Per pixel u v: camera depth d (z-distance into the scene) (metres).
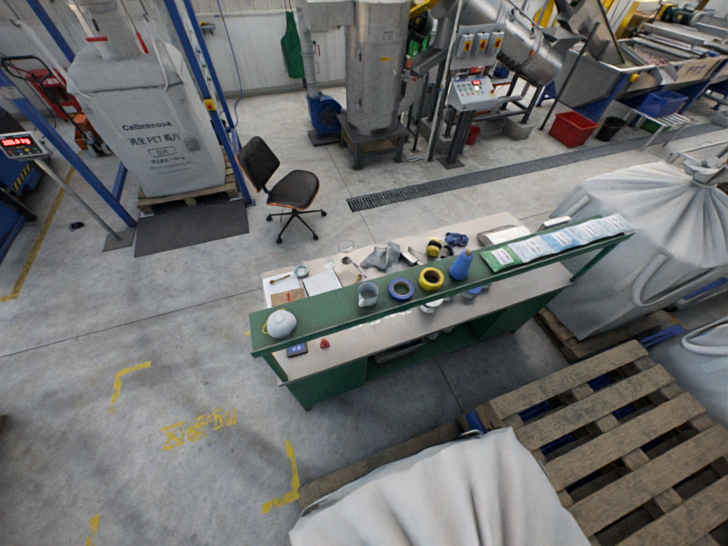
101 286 2.711
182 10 3.121
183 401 2.109
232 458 1.901
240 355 2.331
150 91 2.518
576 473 1.316
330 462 1.900
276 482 1.828
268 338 1.099
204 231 3.172
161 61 2.398
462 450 0.992
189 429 1.998
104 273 2.805
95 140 3.898
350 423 2.044
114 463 1.872
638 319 2.351
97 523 1.693
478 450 0.982
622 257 1.832
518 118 4.626
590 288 2.085
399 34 2.938
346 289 1.247
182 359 2.300
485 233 1.985
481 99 3.333
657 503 1.276
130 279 2.768
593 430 1.535
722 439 1.419
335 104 4.082
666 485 1.299
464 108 3.307
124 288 2.704
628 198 1.810
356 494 0.913
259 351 1.035
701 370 1.608
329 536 0.845
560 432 1.418
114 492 1.782
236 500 1.770
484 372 2.293
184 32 2.136
